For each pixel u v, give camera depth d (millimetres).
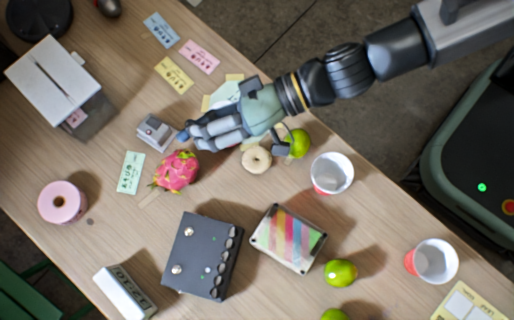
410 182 1593
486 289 924
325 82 615
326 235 900
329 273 889
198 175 986
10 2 1056
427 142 1595
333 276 884
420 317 915
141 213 972
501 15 549
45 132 1015
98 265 951
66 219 932
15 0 1057
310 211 965
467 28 557
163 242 958
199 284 889
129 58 1048
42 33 1037
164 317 926
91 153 1002
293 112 629
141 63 1045
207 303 930
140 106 1023
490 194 1402
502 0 550
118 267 925
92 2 1080
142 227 965
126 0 1079
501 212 1389
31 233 968
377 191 971
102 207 976
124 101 1026
